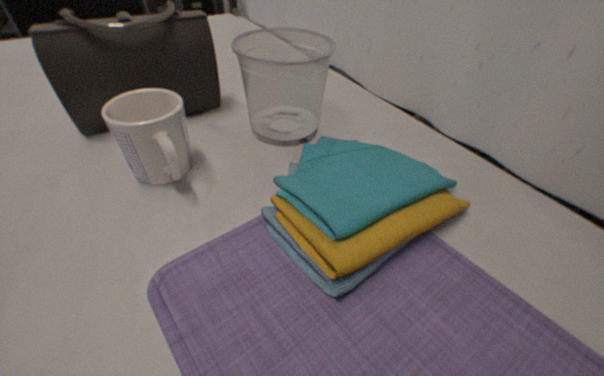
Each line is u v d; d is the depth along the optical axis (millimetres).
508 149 411
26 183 370
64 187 367
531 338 249
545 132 363
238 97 546
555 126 353
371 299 270
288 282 280
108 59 388
